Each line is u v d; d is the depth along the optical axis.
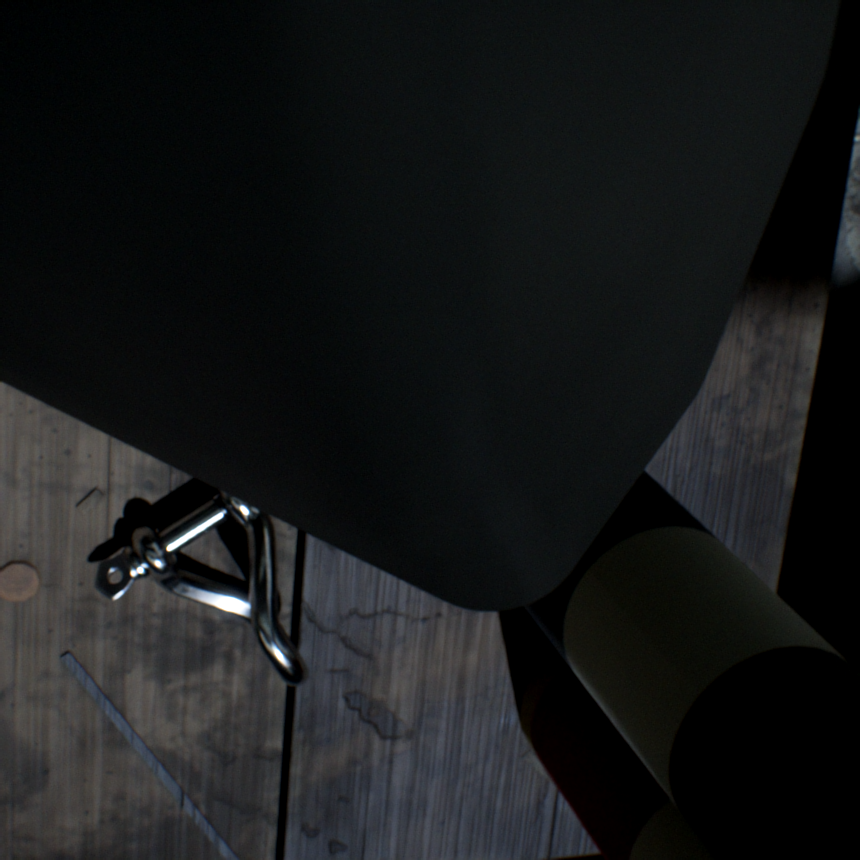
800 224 0.539
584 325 0.053
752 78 0.056
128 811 0.545
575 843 0.603
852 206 1.543
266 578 0.495
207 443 0.062
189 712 0.539
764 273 0.542
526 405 0.052
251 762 0.552
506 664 0.567
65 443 0.495
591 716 0.535
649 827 0.487
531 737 0.567
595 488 0.074
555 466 0.062
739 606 0.413
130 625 0.522
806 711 0.370
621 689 0.422
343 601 0.540
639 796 0.497
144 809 0.547
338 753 0.560
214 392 0.052
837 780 0.350
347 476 0.052
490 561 0.068
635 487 0.479
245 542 0.523
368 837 0.576
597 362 0.058
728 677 0.390
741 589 0.422
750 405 0.558
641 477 0.490
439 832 0.584
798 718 0.369
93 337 0.054
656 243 0.056
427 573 0.071
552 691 0.556
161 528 0.513
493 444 0.051
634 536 0.452
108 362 0.056
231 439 0.057
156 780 0.544
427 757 0.571
